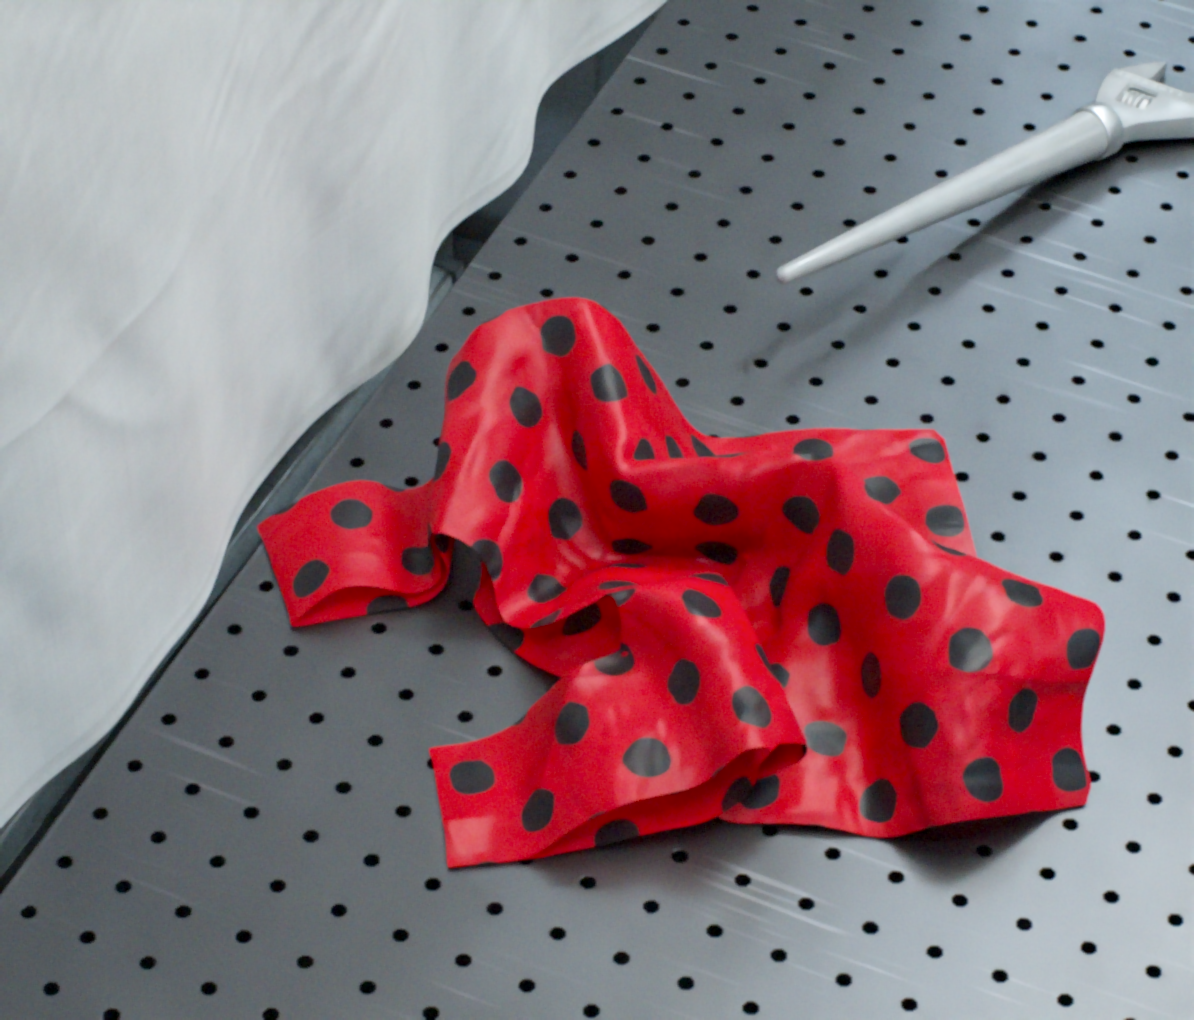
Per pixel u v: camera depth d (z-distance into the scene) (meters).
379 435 1.286
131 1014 1.085
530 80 1.381
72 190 1.009
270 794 1.155
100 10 0.981
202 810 1.149
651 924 1.117
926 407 1.303
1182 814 1.155
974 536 1.252
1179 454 1.287
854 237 1.323
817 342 1.329
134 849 1.136
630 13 1.471
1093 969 1.105
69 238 1.018
